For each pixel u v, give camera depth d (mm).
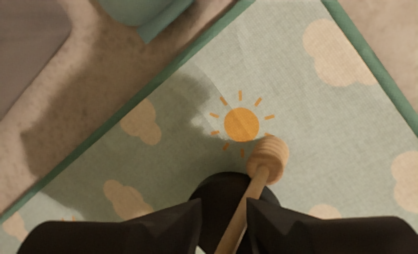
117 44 248
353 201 195
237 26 184
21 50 225
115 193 254
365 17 192
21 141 313
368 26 193
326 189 198
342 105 180
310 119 188
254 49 185
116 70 255
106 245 59
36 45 233
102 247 59
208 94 202
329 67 176
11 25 203
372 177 187
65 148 298
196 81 202
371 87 173
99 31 249
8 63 228
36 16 220
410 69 194
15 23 205
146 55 243
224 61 193
